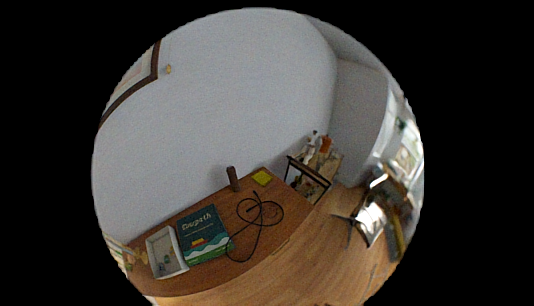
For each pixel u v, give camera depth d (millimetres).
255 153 606
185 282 156
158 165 258
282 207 475
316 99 680
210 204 448
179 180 363
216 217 400
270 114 495
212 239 322
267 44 174
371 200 663
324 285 421
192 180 414
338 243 797
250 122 452
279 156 808
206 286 175
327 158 879
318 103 742
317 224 1068
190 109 246
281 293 473
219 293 444
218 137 393
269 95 410
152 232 285
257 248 332
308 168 592
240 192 549
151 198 275
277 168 901
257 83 330
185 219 372
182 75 139
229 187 576
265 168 699
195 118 280
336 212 1146
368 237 438
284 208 471
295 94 502
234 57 187
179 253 245
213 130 359
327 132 1436
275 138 645
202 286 169
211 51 123
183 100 207
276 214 449
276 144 690
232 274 241
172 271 172
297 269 682
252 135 510
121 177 115
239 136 462
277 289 520
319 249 813
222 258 290
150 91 92
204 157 400
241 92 324
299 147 972
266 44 173
